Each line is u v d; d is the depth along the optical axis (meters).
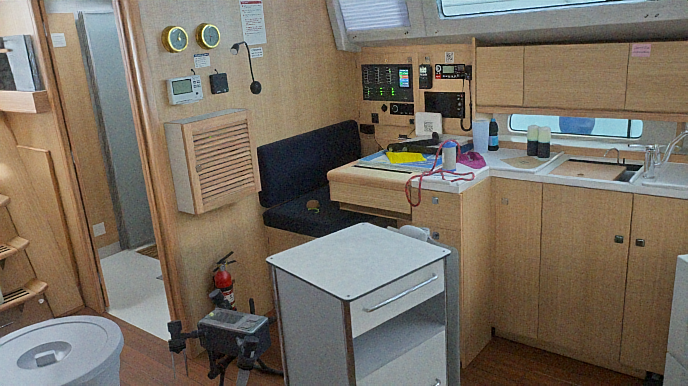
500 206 2.637
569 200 2.427
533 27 2.703
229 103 2.909
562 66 2.773
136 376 2.807
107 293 3.734
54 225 3.490
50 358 2.057
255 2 2.955
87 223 3.352
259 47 3.020
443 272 1.859
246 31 2.932
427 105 3.423
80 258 3.444
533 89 2.892
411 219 2.677
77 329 2.213
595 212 2.373
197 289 2.900
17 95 3.179
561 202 2.451
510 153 2.872
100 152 4.180
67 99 3.940
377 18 3.240
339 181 2.812
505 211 2.628
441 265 1.845
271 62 3.103
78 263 3.482
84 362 1.982
